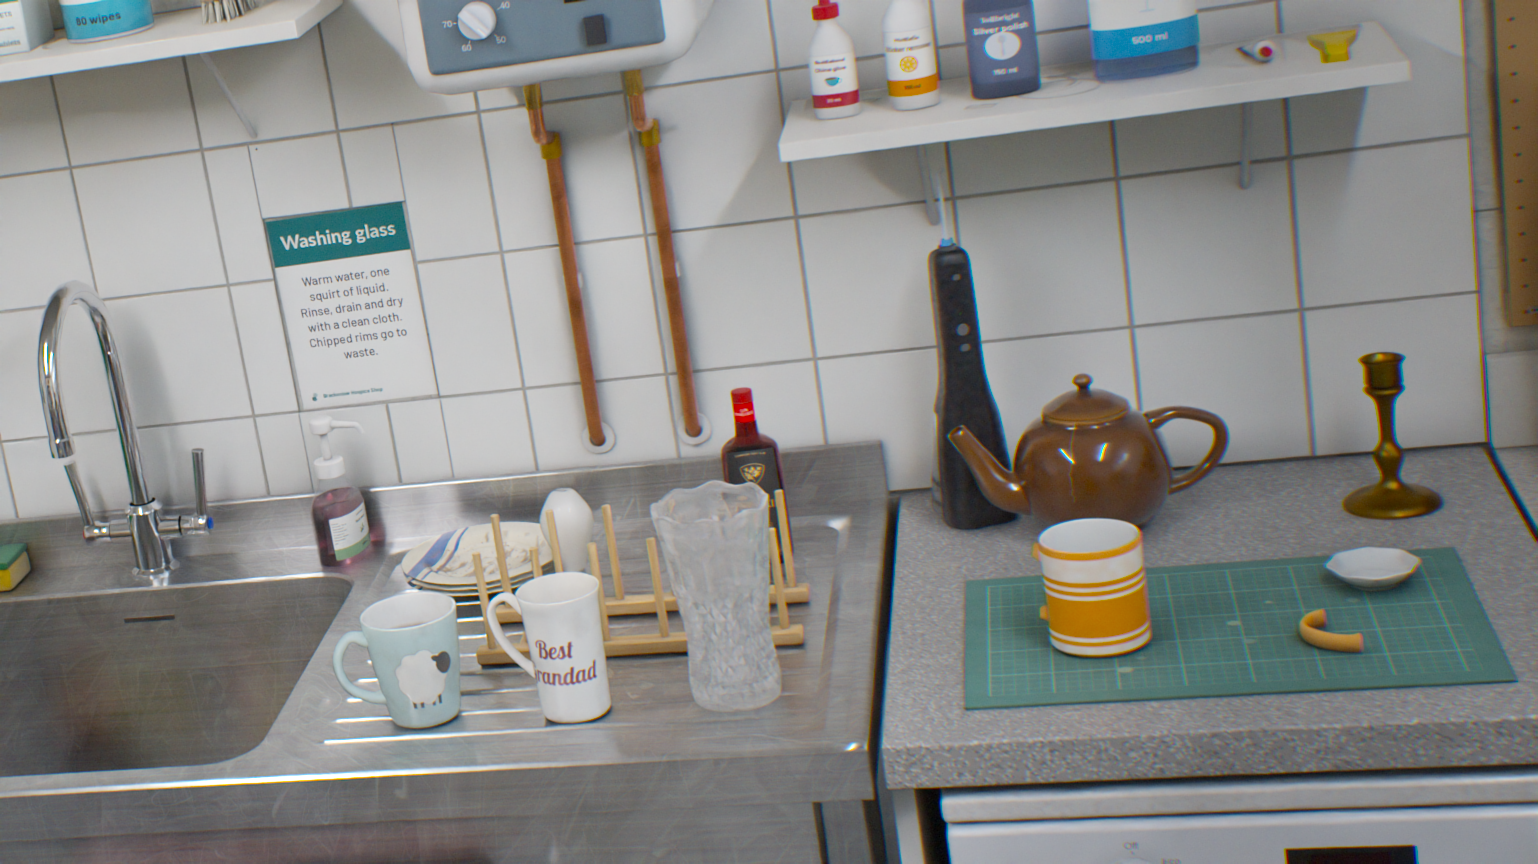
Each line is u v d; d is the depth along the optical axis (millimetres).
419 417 2742
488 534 2679
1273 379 2495
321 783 2231
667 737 2189
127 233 2766
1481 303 2430
